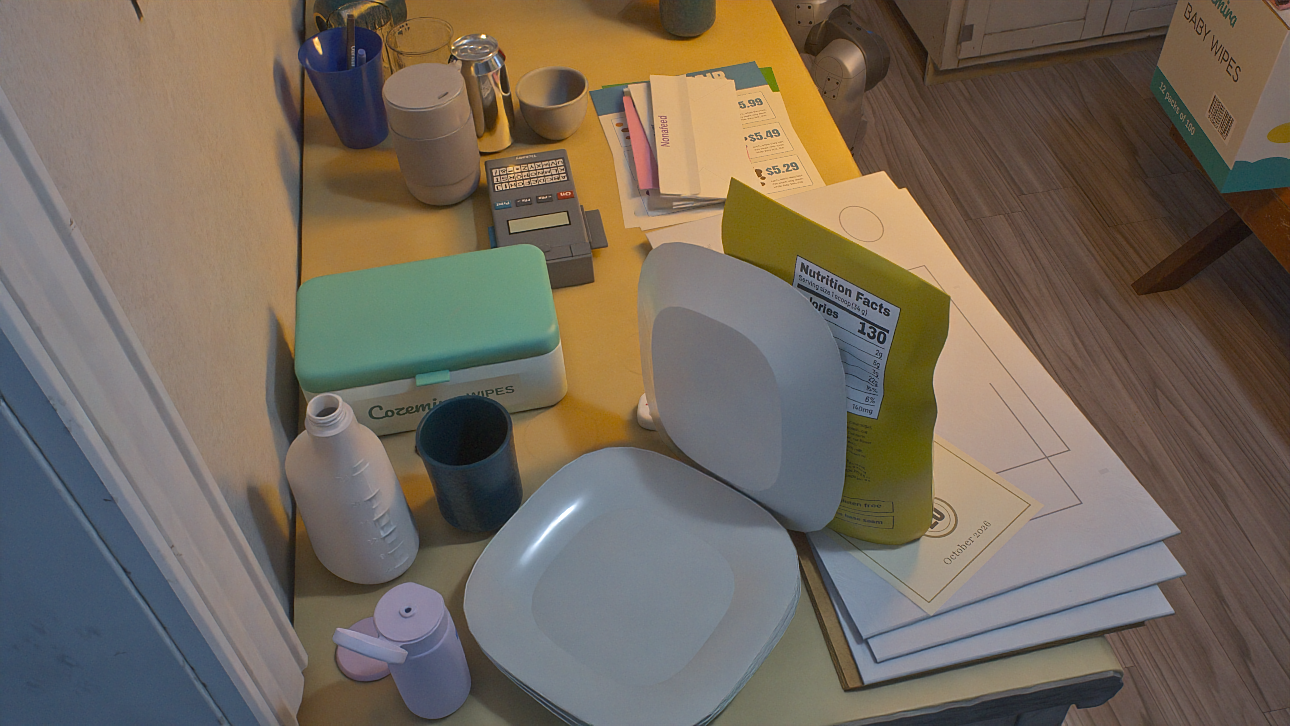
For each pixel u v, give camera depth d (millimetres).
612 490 981
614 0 1584
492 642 876
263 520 929
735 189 870
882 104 2946
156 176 807
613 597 920
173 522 661
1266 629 1898
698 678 858
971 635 887
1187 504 2071
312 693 898
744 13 1543
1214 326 2361
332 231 1279
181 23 950
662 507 971
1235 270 2468
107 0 771
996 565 921
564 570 939
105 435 580
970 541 937
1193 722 1798
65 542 590
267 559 921
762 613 885
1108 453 992
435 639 806
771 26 1518
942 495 970
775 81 1431
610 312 1168
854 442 867
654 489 977
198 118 949
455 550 981
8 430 528
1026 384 1051
